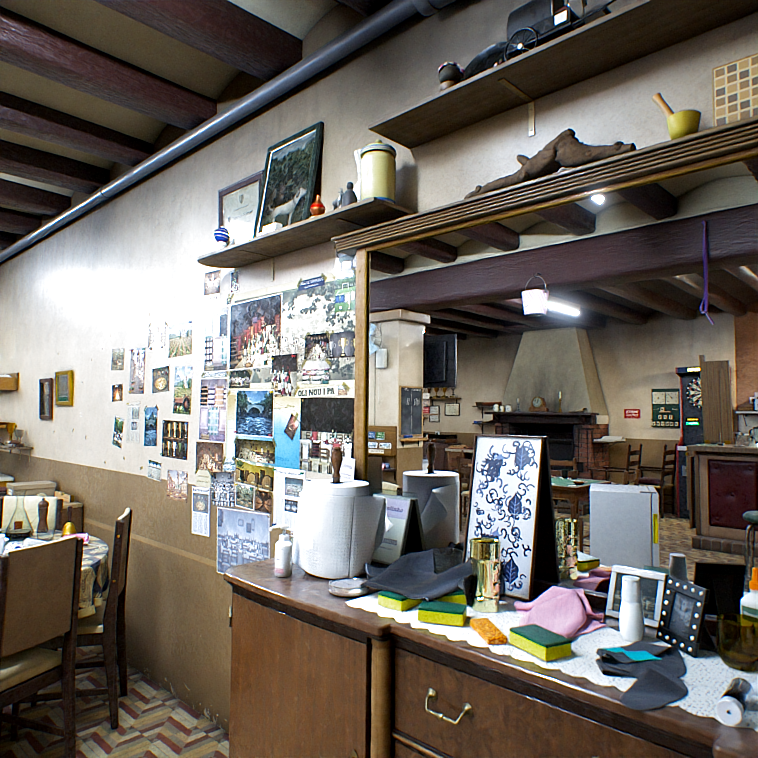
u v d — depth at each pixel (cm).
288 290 248.0
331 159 232.9
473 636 126.0
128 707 285.5
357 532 170.9
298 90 249.7
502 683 116.0
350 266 222.2
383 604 144.2
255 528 256.4
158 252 332.0
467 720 121.2
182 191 315.9
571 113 163.5
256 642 165.0
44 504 316.9
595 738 103.0
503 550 158.3
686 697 99.6
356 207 193.2
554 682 106.1
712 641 120.7
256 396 259.9
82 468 394.0
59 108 305.1
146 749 250.2
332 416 225.3
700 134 130.4
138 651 326.5
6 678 211.7
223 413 277.9
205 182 299.6
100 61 256.2
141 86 269.1
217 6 221.8
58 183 370.7
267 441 252.9
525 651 118.3
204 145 302.0
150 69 270.8
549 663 112.7
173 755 246.0
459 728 122.4
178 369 309.8
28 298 491.1
